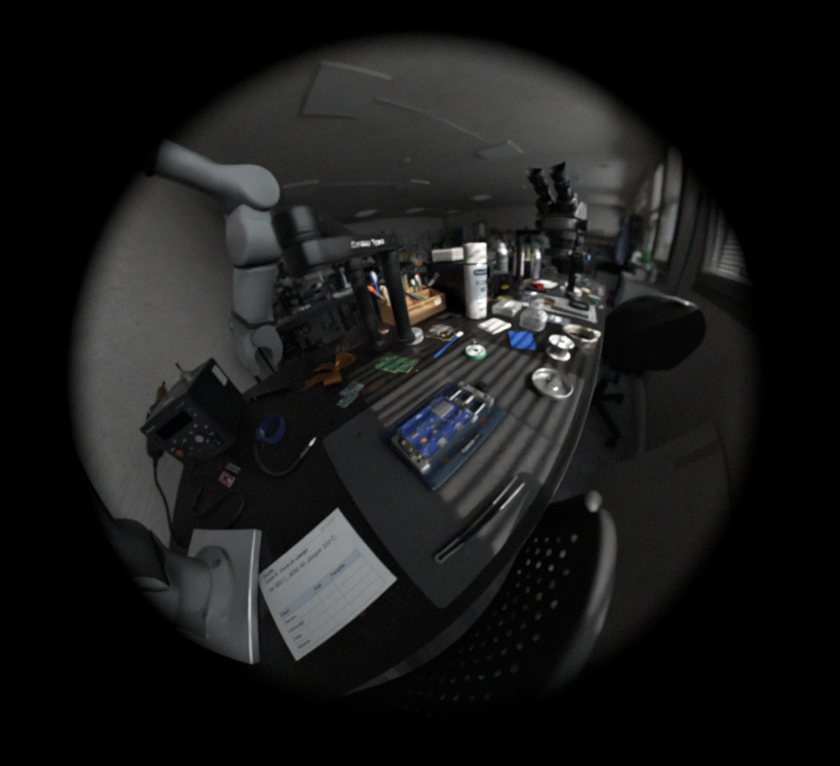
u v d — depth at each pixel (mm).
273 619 73
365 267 1593
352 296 1240
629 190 1592
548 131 914
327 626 79
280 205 2233
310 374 431
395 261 268
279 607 85
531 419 232
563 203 274
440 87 533
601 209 3282
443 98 668
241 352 241
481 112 830
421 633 77
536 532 165
